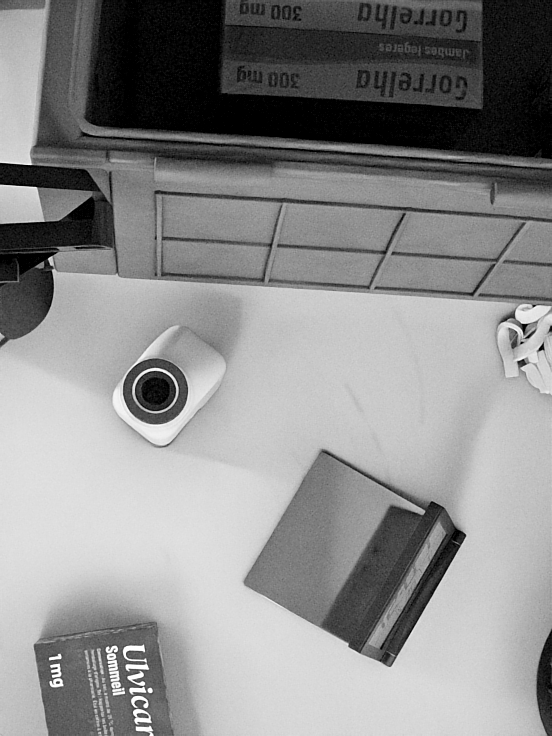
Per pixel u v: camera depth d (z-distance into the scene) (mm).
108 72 640
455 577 740
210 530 734
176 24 755
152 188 566
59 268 673
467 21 637
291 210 584
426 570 722
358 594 733
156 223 606
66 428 734
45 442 733
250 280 675
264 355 745
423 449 746
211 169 537
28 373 736
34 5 756
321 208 580
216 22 757
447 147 704
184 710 724
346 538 736
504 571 742
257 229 608
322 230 606
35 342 738
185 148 544
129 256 651
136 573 729
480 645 737
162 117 749
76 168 548
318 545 735
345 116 657
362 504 738
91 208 557
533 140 762
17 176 516
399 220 589
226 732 724
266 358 745
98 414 736
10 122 749
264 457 740
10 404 734
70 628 724
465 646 737
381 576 735
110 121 661
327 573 733
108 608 727
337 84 630
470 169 551
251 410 742
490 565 742
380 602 667
